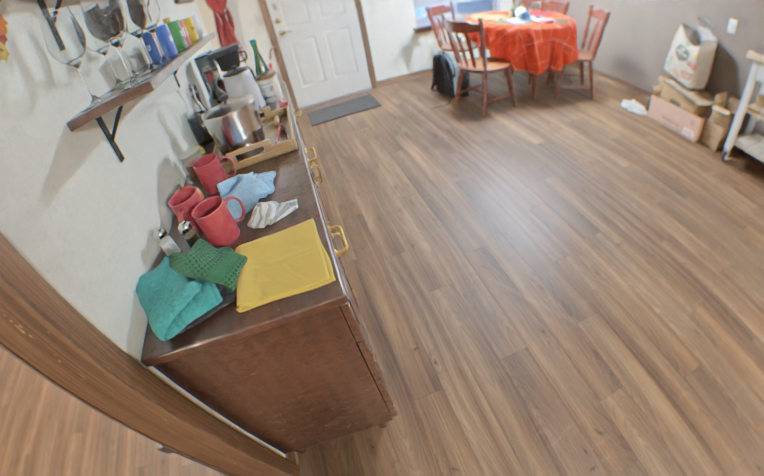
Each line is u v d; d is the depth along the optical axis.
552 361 1.246
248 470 0.889
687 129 2.186
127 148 0.737
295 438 0.987
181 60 0.732
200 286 0.595
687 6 1.987
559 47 2.559
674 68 2.168
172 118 1.098
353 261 1.856
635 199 1.823
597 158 2.192
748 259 1.317
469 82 3.619
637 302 1.338
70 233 0.466
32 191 0.390
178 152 1.087
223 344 0.603
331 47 3.472
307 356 0.705
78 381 0.442
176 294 0.571
